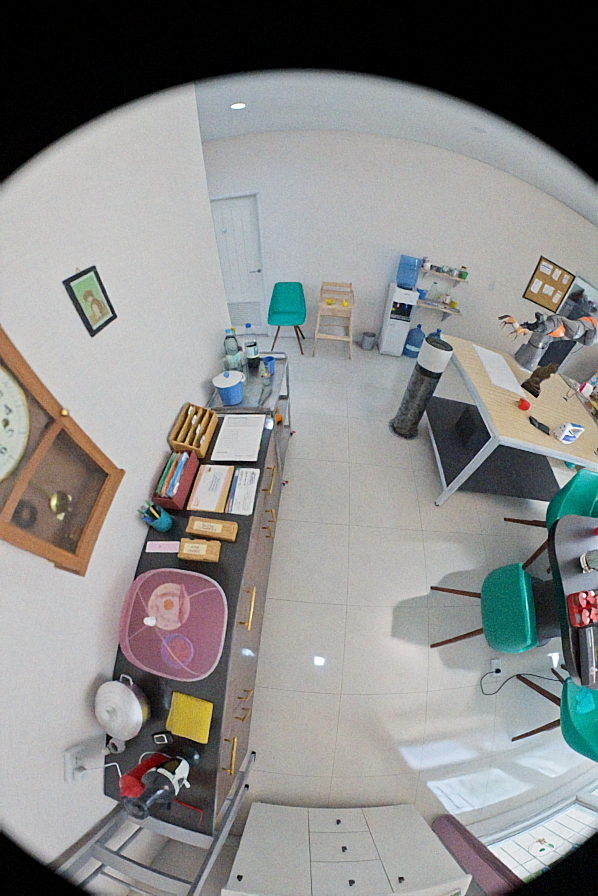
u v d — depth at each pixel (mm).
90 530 498
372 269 2226
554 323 930
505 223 1237
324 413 2407
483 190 1005
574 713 716
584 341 937
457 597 1561
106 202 289
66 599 506
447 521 1847
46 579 445
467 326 2604
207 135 736
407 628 1483
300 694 1305
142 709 528
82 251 324
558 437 1104
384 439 2247
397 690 1293
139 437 808
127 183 299
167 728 574
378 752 1100
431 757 1044
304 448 2188
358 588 1623
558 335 976
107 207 304
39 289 273
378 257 2074
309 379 2693
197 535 901
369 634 1477
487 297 2143
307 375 2734
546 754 866
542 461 1887
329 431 2287
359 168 1159
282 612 1554
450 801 847
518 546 1722
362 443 2219
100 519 535
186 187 527
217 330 1280
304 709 1259
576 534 978
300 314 2717
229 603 792
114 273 462
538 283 1678
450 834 605
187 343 1000
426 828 595
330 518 1869
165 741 546
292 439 2240
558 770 753
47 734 324
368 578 1654
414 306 2326
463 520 1849
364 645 1444
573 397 1432
